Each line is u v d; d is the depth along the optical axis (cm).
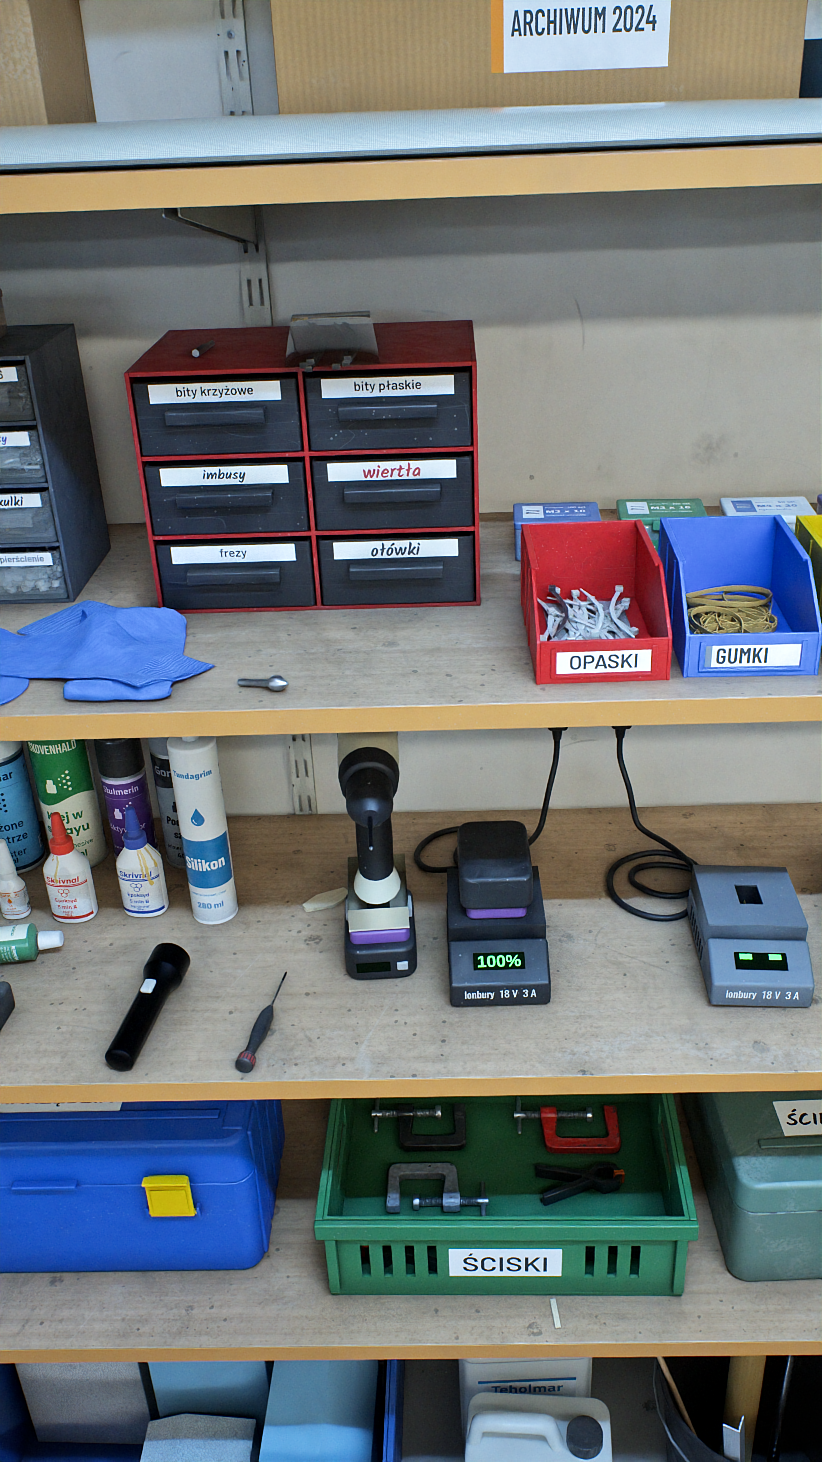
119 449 132.6
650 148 78.7
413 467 104.7
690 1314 132.0
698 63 98.2
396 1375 159.9
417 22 97.5
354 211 121.1
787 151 75.6
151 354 107.9
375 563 108.9
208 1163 130.3
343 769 112.1
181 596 110.6
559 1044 115.4
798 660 95.7
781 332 126.0
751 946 119.5
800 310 124.9
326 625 108.2
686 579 110.0
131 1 112.9
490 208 120.8
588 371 128.1
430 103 100.1
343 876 140.6
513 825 127.7
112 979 126.0
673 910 132.8
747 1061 112.6
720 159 75.8
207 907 132.5
